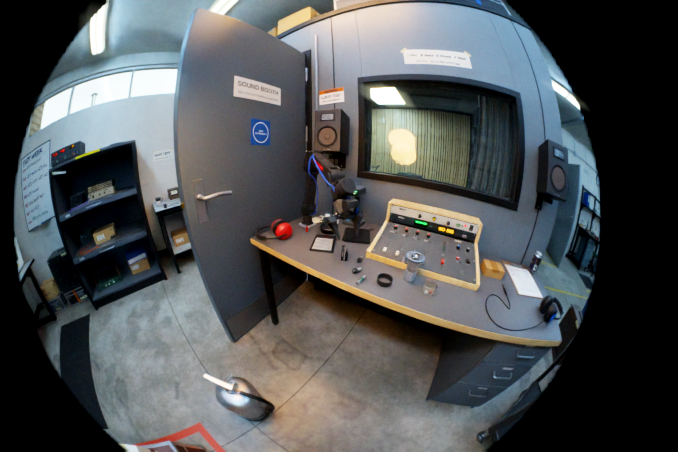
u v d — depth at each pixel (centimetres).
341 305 142.3
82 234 87.0
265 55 77.4
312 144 129.5
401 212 88.2
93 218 108.2
